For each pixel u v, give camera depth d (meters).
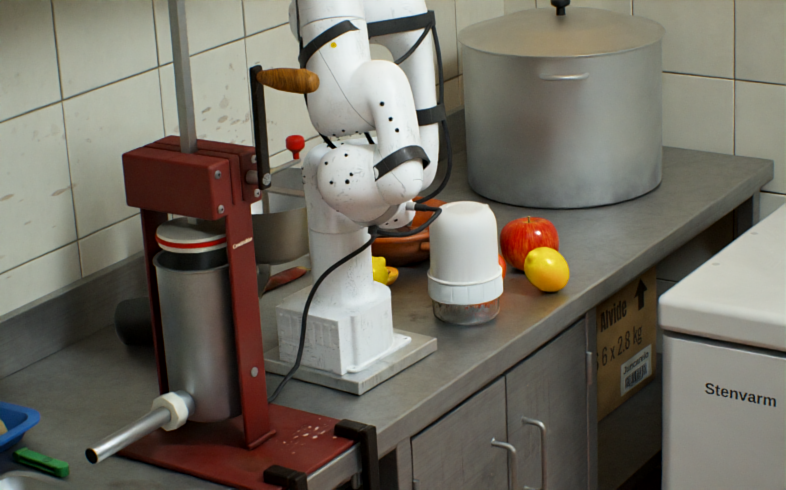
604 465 2.892
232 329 2.056
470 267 2.399
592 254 2.688
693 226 2.838
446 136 2.263
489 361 2.338
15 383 2.331
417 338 2.357
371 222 2.134
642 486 3.501
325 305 2.280
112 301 2.512
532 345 2.432
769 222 2.875
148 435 2.137
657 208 2.880
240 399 2.087
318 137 2.907
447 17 3.183
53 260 2.426
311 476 2.030
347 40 2.090
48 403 2.263
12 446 2.144
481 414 2.394
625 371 3.106
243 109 2.730
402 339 2.344
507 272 2.634
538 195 2.899
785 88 3.064
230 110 2.704
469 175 3.026
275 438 2.112
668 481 2.685
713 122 3.166
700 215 2.856
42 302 2.392
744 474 2.602
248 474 2.023
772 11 3.033
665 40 3.170
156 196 2.012
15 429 2.119
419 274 2.647
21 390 2.308
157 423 2.029
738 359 2.548
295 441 2.101
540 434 2.547
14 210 2.348
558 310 2.483
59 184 2.414
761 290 2.586
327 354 2.259
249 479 2.011
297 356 2.259
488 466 2.431
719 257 2.730
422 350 2.333
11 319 2.346
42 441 2.154
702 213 2.862
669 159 3.138
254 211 2.584
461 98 3.263
